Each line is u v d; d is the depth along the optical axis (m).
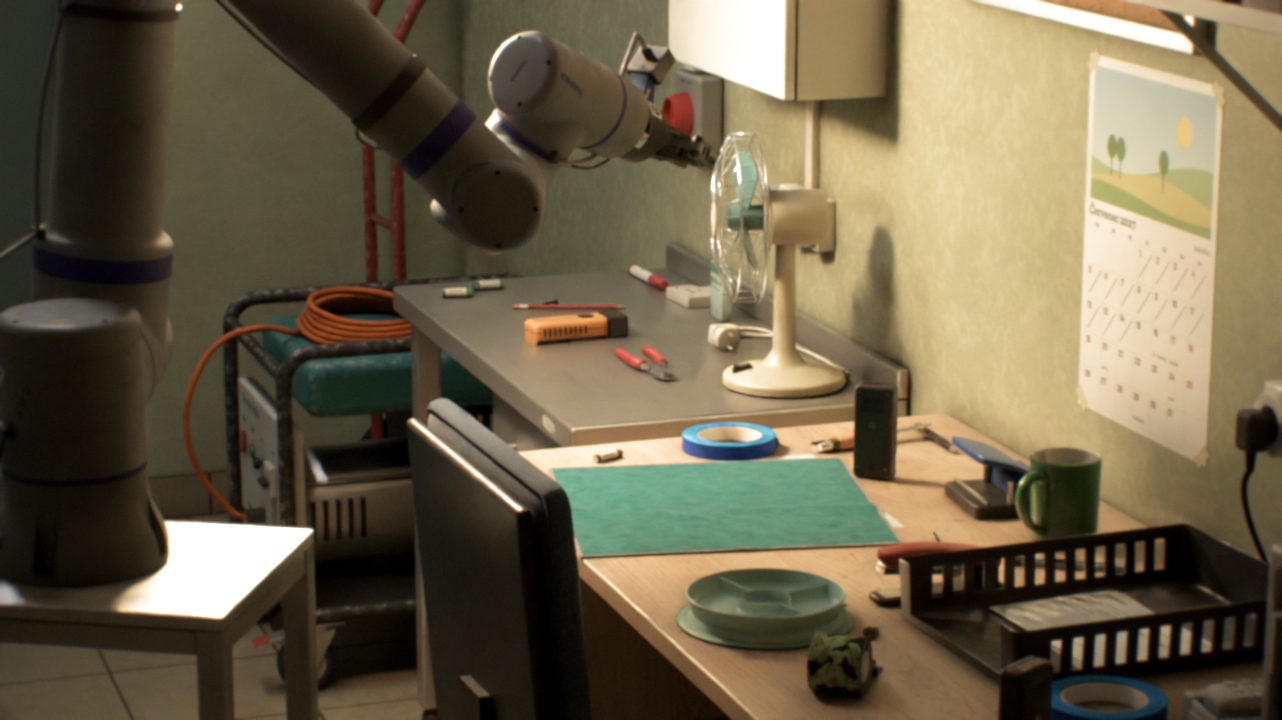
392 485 5.018
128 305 3.182
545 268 5.473
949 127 3.728
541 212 3.118
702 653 2.870
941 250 3.780
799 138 4.216
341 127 5.875
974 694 2.756
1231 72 2.896
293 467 4.806
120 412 3.126
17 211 6.008
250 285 5.884
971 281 3.701
